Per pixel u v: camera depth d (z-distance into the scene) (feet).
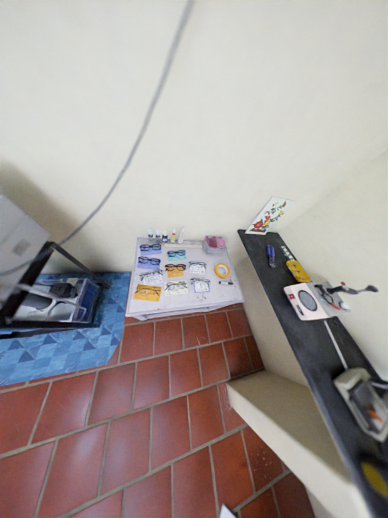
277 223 3.016
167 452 2.420
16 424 2.181
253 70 1.054
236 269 5.113
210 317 4.084
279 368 3.239
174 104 1.158
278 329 3.290
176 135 1.351
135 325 3.434
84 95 1.048
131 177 1.659
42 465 2.040
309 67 1.080
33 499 1.881
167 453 2.413
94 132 1.246
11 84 0.959
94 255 3.139
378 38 1.002
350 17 0.911
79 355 2.837
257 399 2.496
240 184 1.969
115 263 3.648
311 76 1.124
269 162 1.734
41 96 1.023
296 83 1.148
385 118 1.474
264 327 3.719
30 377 2.493
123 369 2.898
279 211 2.566
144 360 3.081
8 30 0.795
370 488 1.142
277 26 0.903
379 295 1.804
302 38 0.957
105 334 3.159
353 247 2.055
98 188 1.725
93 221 2.207
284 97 1.215
